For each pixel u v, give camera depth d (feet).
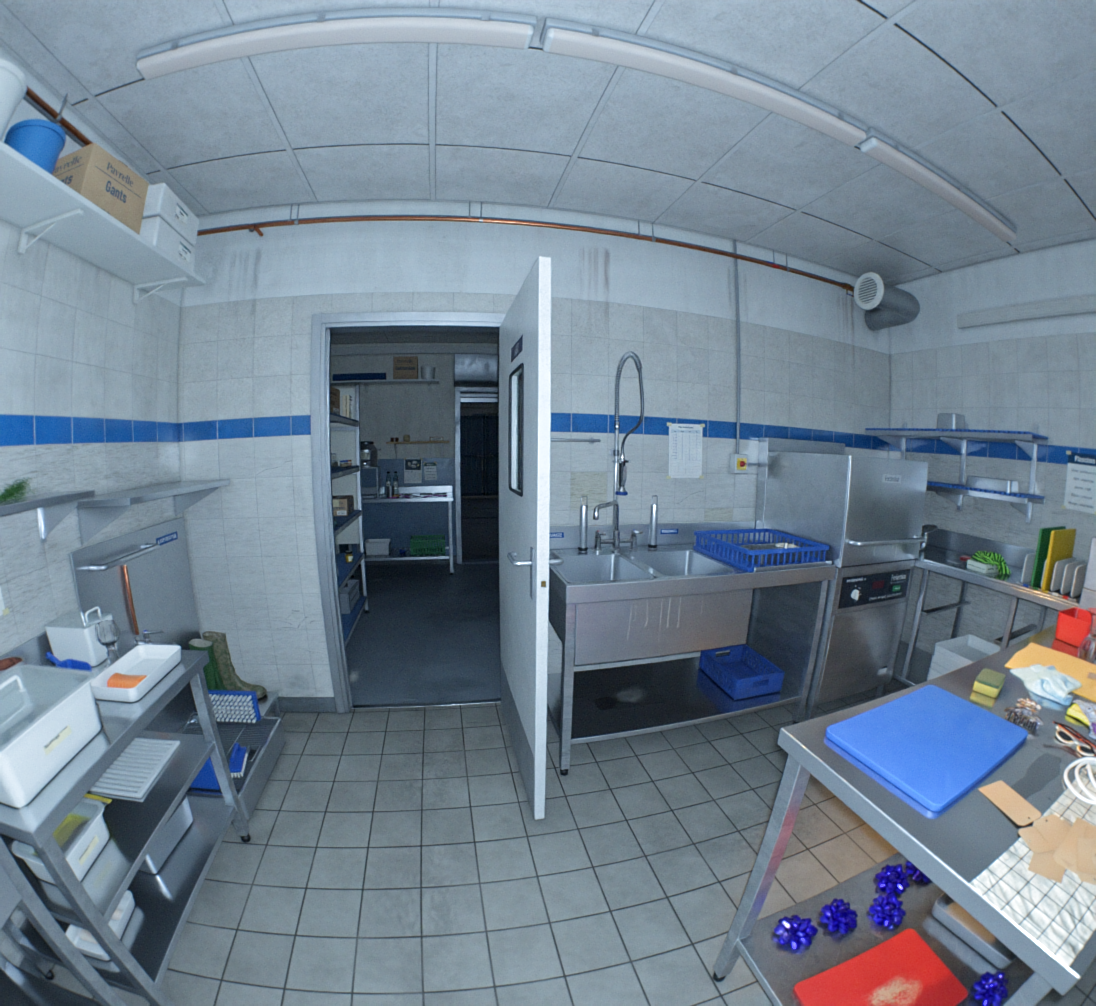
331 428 11.939
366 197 6.311
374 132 4.639
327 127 4.375
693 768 6.331
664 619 6.118
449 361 17.665
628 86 3.877
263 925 3.370
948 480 7.622
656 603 6.052
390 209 6.543
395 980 3.050
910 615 8.614
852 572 6.593
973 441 6.948
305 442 6.937
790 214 6.319
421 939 3.557
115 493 4.649
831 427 8.753
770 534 8.205
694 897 4.035
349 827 5.038
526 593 5.423
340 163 5.241
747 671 7.989
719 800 5.576
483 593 15.041
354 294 6.694
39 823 1.529
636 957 3.366
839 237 6.752
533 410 4.765
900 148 3.748
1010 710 2.188
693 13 2.654
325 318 6.636
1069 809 1.235
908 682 6.970
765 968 2.476
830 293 8.277
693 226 7.325
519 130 4.819
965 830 1.450
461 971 3.227
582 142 5.053
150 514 5.698
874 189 4.960
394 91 3.893
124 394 4.918
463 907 4.005
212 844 3.687
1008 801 1.499
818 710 7.550
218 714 6.194
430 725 7.558
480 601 14.244
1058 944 0.617
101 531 4.538
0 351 2.619
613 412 7.811
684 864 4.529
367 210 6.473
